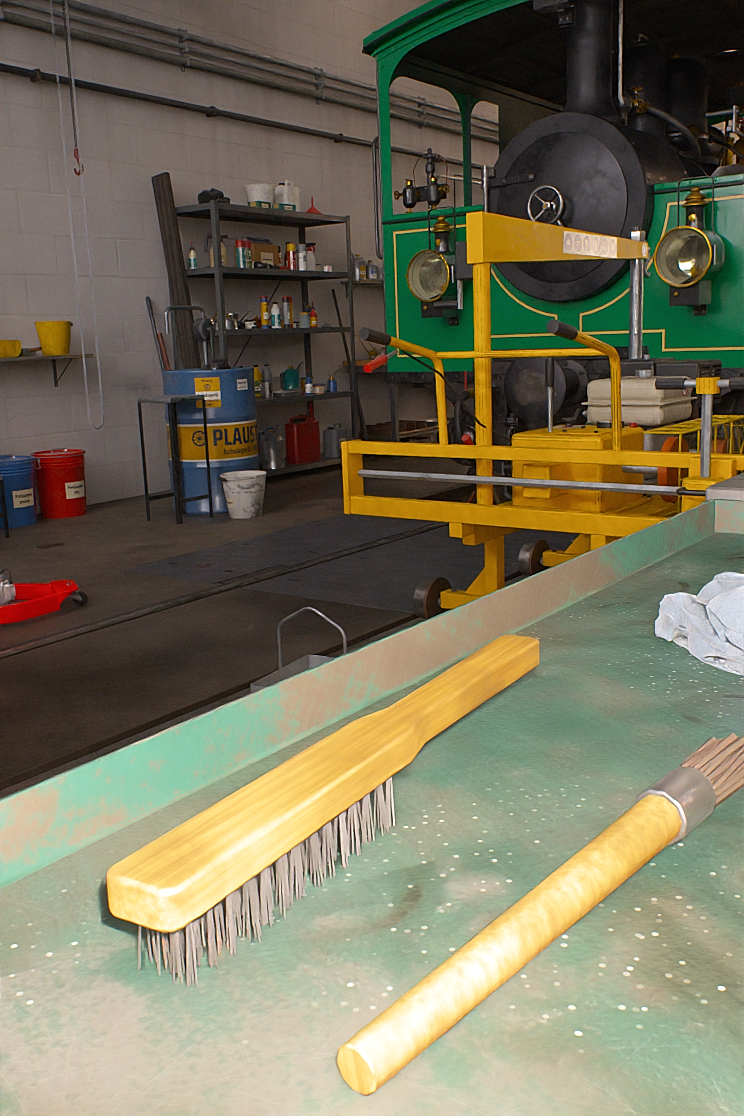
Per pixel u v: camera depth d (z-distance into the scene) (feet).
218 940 1.092
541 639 2.173
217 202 23.385
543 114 25.975
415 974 1.048
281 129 27.279
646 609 2.376
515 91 24.548
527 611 2.280
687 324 17.952
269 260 26.095
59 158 21.964
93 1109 0.878
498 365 20.174
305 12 27.602
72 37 21.946
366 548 17.596
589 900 1.110
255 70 26.324
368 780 1.271
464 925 1.132
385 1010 0.931
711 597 2.005
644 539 2.783
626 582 2.635
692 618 2.035
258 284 27.123
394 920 1.146
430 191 20.694
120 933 1.140
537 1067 0.909
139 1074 0.918
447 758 1.580
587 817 1.372
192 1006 1.010
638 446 11.689
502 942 1.013
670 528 2.930
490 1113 0.858
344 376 30.348
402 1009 0.919
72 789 1.325
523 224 11.460
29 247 21.583
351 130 29.574
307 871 1.259
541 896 1.079
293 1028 0.972
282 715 1.644
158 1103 0.882
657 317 18.233
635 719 1.710
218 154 25.577
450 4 19.394
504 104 24.449
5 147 20.933
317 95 27.949
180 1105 0.879
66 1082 0.912
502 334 20.042
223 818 1.124
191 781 1.495
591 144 17.932
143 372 24.316
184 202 24.843
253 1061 0.930
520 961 1.020
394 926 1.135
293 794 1.177
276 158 27.229
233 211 24.975
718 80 26.571
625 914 1.142
